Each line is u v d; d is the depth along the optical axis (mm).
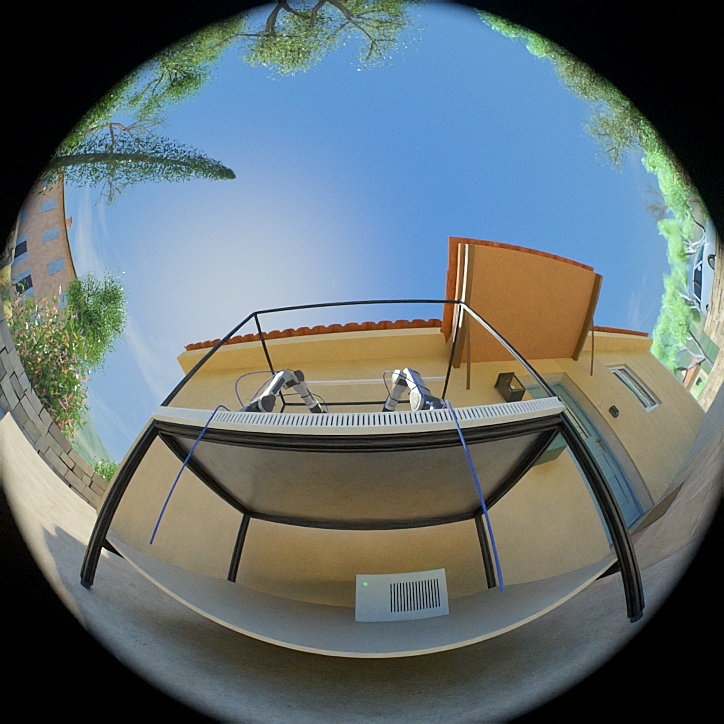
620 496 773
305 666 201
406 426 481
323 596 730
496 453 598
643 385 1520
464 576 746
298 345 2536
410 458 590
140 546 671
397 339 2475
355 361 2619
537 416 475
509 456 619
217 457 653
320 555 945
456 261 1840
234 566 728
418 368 2398
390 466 617
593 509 742
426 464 614
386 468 624
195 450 646
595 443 1334
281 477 693
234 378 2534
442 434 503
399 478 667
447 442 486
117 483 304
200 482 1307
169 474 1317
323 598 719
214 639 191
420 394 653
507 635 245
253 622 200
